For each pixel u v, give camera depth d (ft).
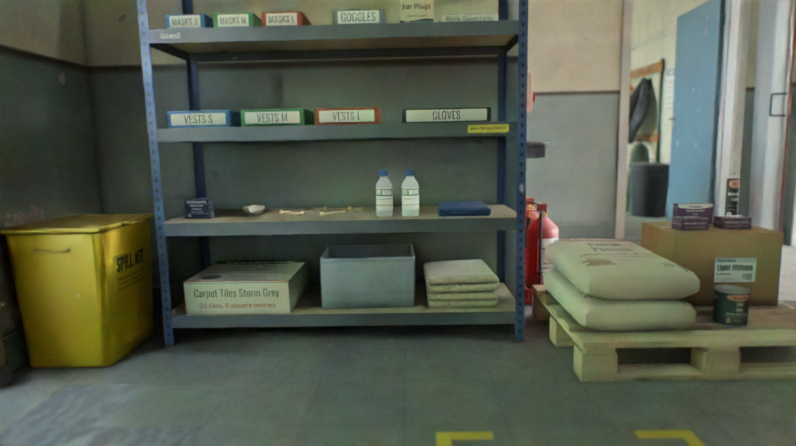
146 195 8.786
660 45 20.167
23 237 6.497
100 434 5.181
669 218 17.888
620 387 5.948
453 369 6.513
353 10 6.886
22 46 7.069
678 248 7.140
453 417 5.368
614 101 14.327
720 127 14.838
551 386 6.006
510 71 8.398
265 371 6.566
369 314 7.369
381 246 8.453
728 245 7.099
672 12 19.216
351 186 8.699
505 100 8.414
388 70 8.432
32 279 6.590
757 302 7.183
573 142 14.498
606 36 14.099
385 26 6.833
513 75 8.405
